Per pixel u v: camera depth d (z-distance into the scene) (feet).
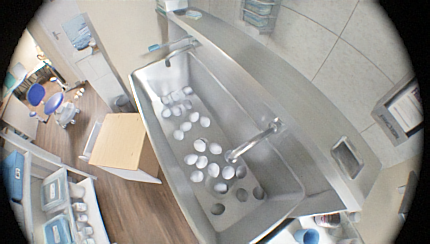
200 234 1.392
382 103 0.532
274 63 1.277
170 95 3.359
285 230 1.396
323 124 0.941
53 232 1.915
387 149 0.701
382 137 0.724
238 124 2.474
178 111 3.152
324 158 0.807
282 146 1.758
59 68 5.461
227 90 2.410
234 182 2.593
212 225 2.221
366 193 0.673
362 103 0.807
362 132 0.884
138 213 3.950
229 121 2.709
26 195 1.458
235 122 2.535
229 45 1.413
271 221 1.547
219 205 2.230
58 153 4.770
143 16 2.687
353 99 0.867
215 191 2.513
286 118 1.000
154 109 3.387
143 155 3.264
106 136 3.146
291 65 1.288
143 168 3.253
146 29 2.990
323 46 0.897
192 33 1.668
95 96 6.369
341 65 0.841
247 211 2.337
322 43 0.891
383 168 0.761
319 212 1.015
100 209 3.889
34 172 2.487
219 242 1.729
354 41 0.659
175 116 3.287
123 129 3.246
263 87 1.076
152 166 3.814
